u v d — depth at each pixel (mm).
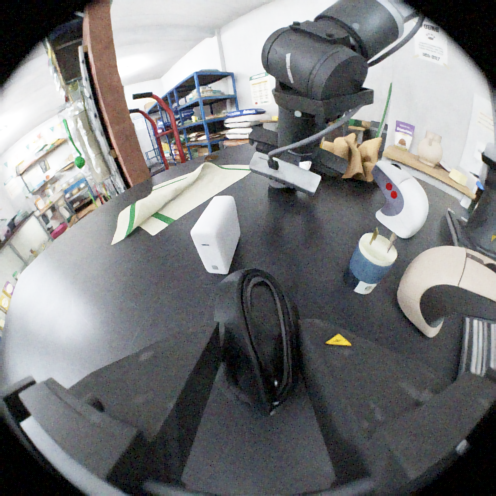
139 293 173
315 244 199
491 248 91
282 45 59
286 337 74
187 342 63
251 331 68
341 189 302
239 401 61
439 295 72
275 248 201
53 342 115
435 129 416
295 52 59
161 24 711
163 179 494
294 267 178
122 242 256
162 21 650
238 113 1925
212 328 78
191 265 197
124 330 139
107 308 159
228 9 688
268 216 251
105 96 299
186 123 2575
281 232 221
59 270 228
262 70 1602
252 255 197
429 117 401
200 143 2475
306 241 204
